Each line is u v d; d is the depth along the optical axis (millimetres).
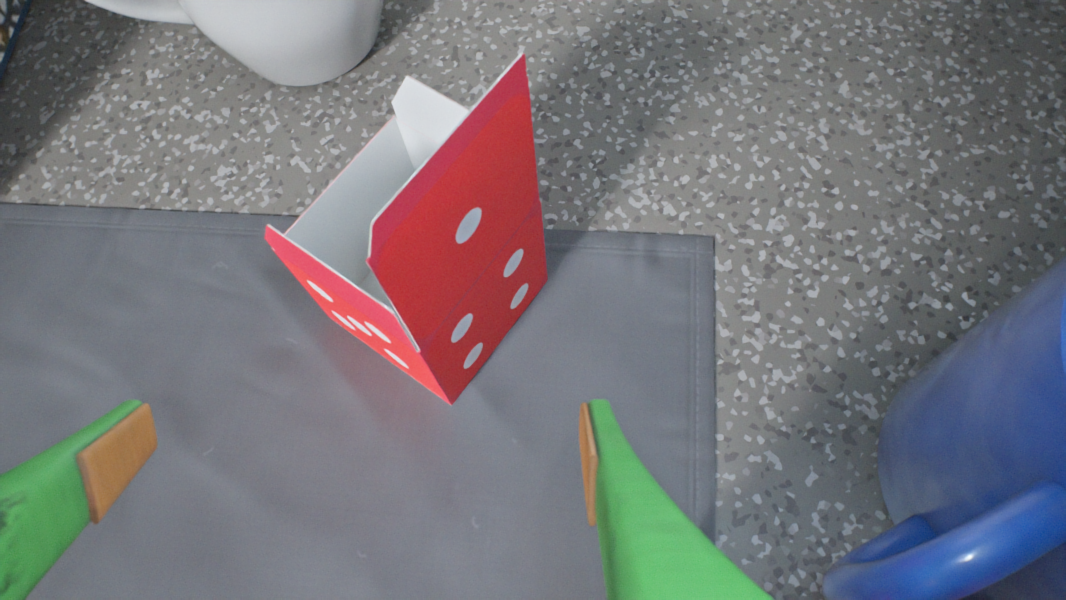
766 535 204
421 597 203
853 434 213
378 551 208
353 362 231
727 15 278
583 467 105
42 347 241
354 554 208
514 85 143
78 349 240
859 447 212
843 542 202
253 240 252
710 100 263
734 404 219
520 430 219
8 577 82
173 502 217
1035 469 132
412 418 223
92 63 290
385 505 213
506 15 285
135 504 218
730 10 279
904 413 193
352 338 235
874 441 212
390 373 229
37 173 270
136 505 218
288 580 207
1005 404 140
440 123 190
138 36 294
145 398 231
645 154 256
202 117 275
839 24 273
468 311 191
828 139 253
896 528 180
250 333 238
